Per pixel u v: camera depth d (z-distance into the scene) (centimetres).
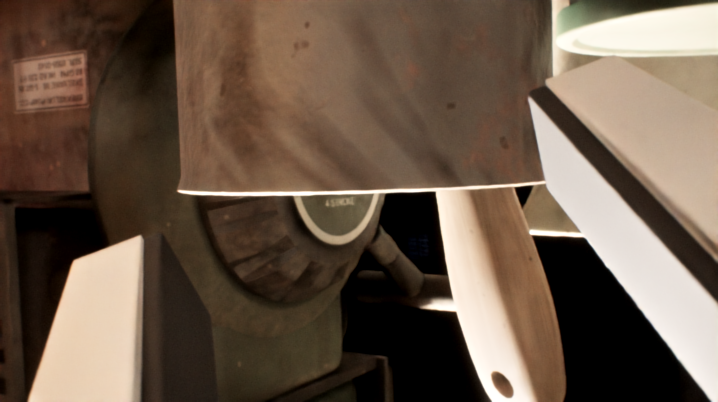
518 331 20.2
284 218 36.2
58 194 35.4
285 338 41.8
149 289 6.9
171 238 34.8
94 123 35.1
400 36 14.5
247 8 15.0
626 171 6.2
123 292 6.9
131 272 7.1
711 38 27.4
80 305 6.9
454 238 21.0
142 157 33.8
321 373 44.8
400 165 14.6
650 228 5.7
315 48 14.6
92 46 39.4
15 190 43.6
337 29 14.5
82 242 36.7
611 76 7.2
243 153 15.3
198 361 7.1
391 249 45.2
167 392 5.9
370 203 41.9
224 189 15.6
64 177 41.3
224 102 15.5
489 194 19.6
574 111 7.0
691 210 5.5
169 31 35.3
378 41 14.5
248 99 15.2
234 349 38.5
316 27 14.5
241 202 35.5
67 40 40.4
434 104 14.7
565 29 24.5
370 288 50.0
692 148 6.0
